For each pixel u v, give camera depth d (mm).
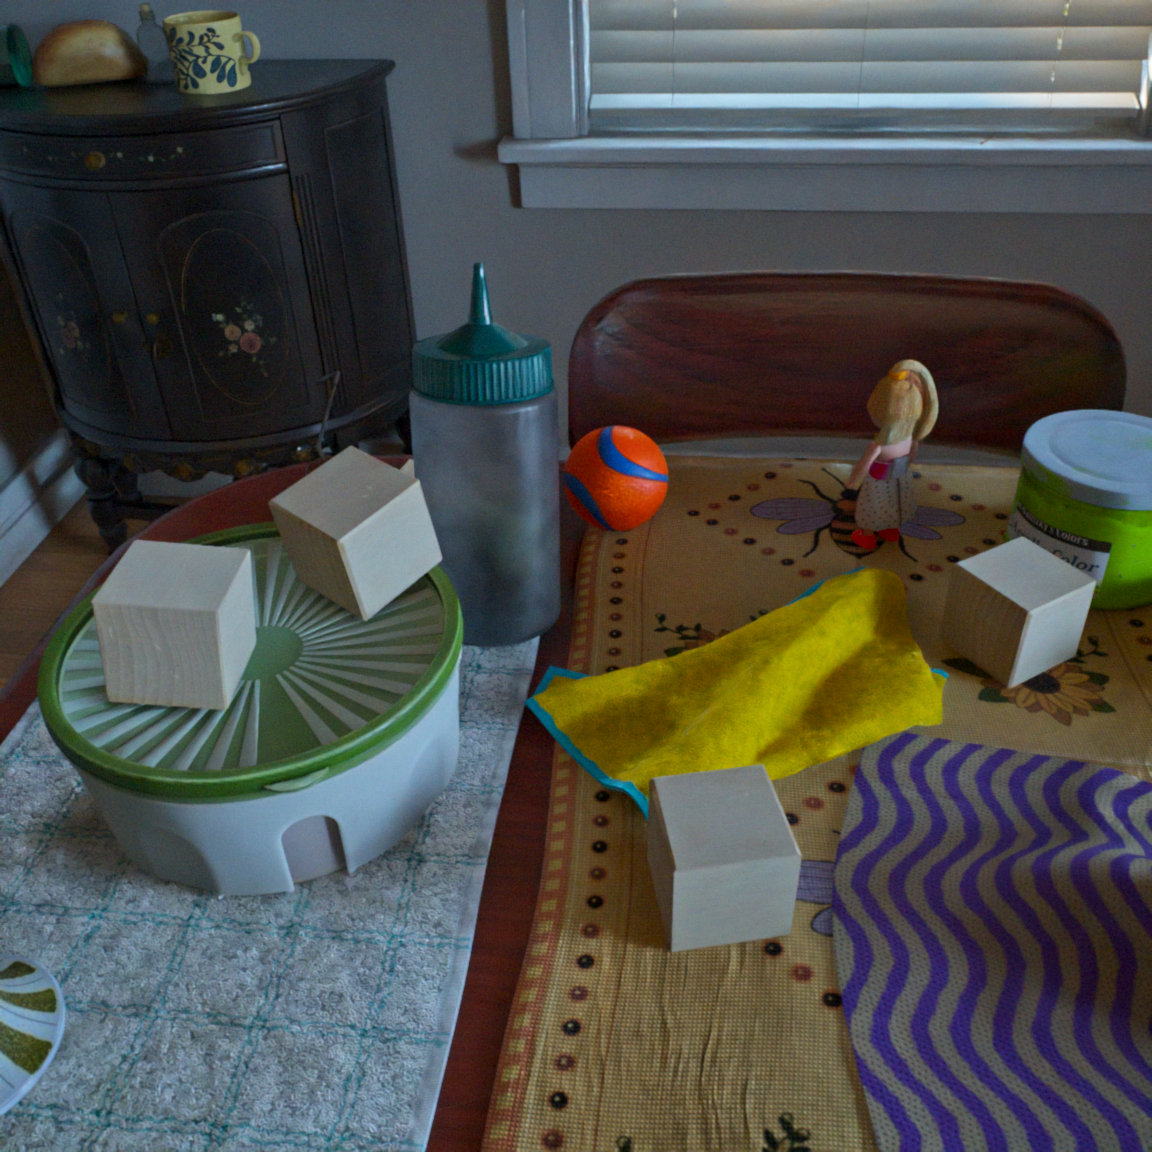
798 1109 405
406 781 485
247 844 457
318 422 1785
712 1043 426
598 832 510
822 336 798
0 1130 403
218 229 1566
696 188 1765
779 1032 429
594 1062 421
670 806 456
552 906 478
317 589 535
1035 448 625
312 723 466
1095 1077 408
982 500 727
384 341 1825
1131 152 1624
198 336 1645
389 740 457
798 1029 430
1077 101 1664
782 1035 428
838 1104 406
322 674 495
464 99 1745
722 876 435
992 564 585
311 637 517
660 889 467
